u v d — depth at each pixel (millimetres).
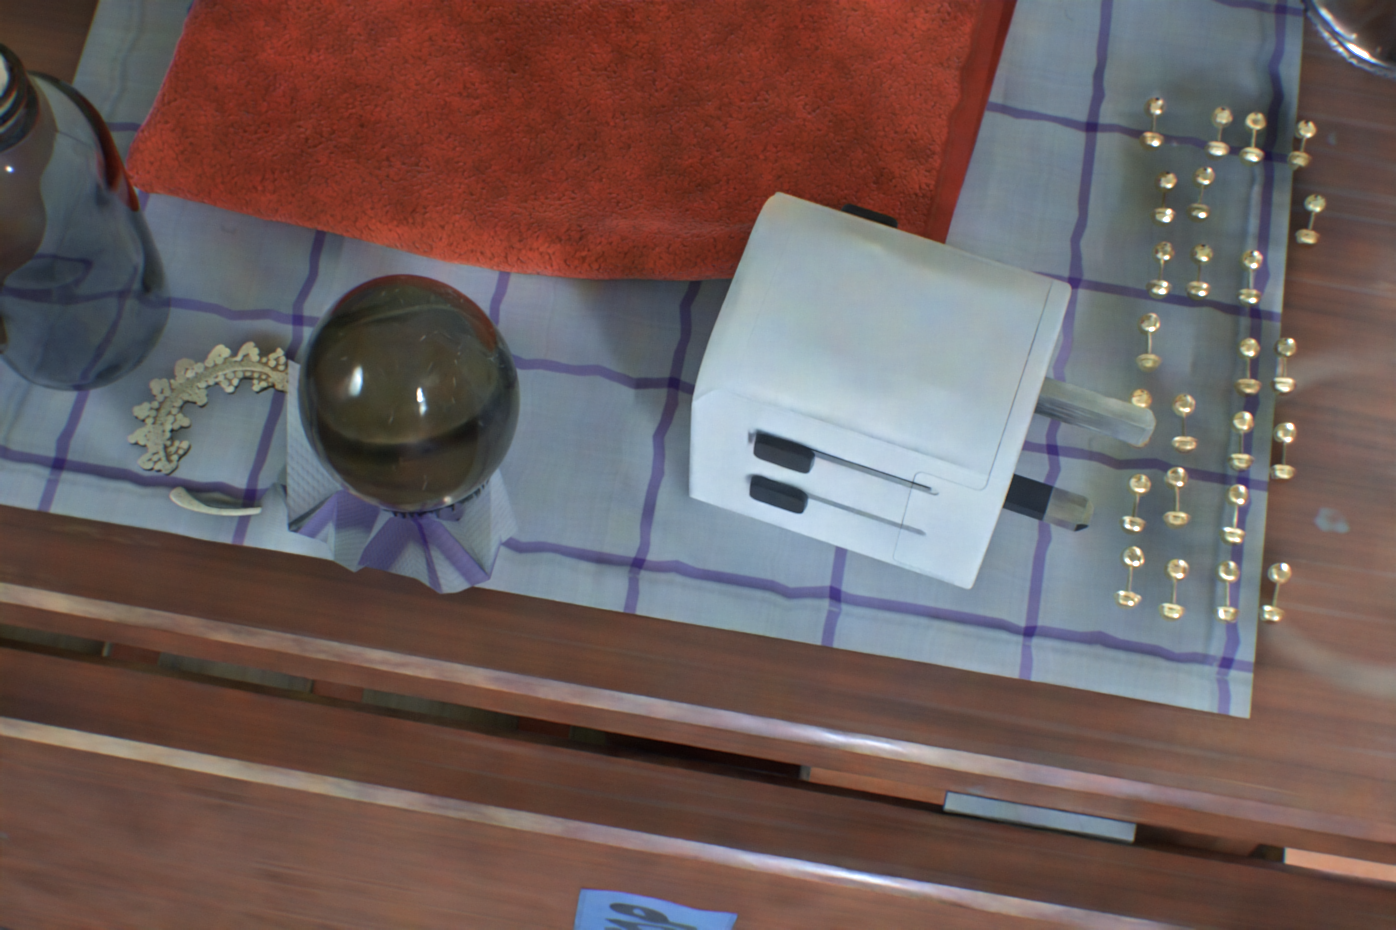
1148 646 465
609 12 513
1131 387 489
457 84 503
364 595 465
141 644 475
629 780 474
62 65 515
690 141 499
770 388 424
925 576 469
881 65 509
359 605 464
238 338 487
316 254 493
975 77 512
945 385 421
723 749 471
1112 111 517
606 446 479
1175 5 530
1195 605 469
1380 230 508
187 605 463
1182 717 460
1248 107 519
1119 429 430
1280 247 504
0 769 507
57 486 472
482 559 464
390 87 501
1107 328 494
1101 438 484
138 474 473
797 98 505
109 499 471
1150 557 473
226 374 481
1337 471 483
